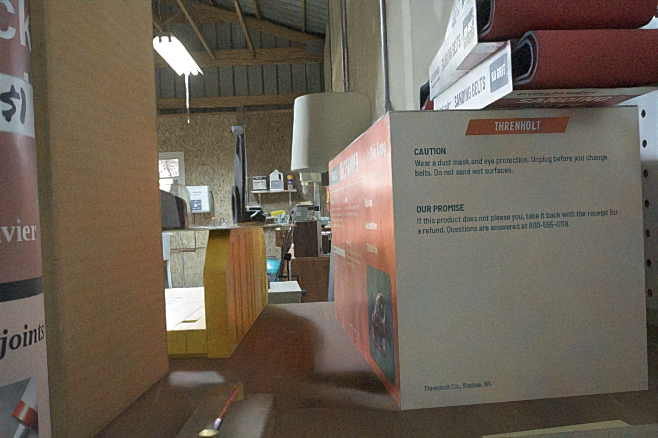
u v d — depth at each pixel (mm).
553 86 316
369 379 406
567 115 349
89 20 332
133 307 380
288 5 7624
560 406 334
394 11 1961
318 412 342
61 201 291
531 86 311
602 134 351
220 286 485
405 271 340
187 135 8197
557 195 349
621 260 353
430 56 1447
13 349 168
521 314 347
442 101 431
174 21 8271
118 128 368
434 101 454
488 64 332
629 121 353
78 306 304
